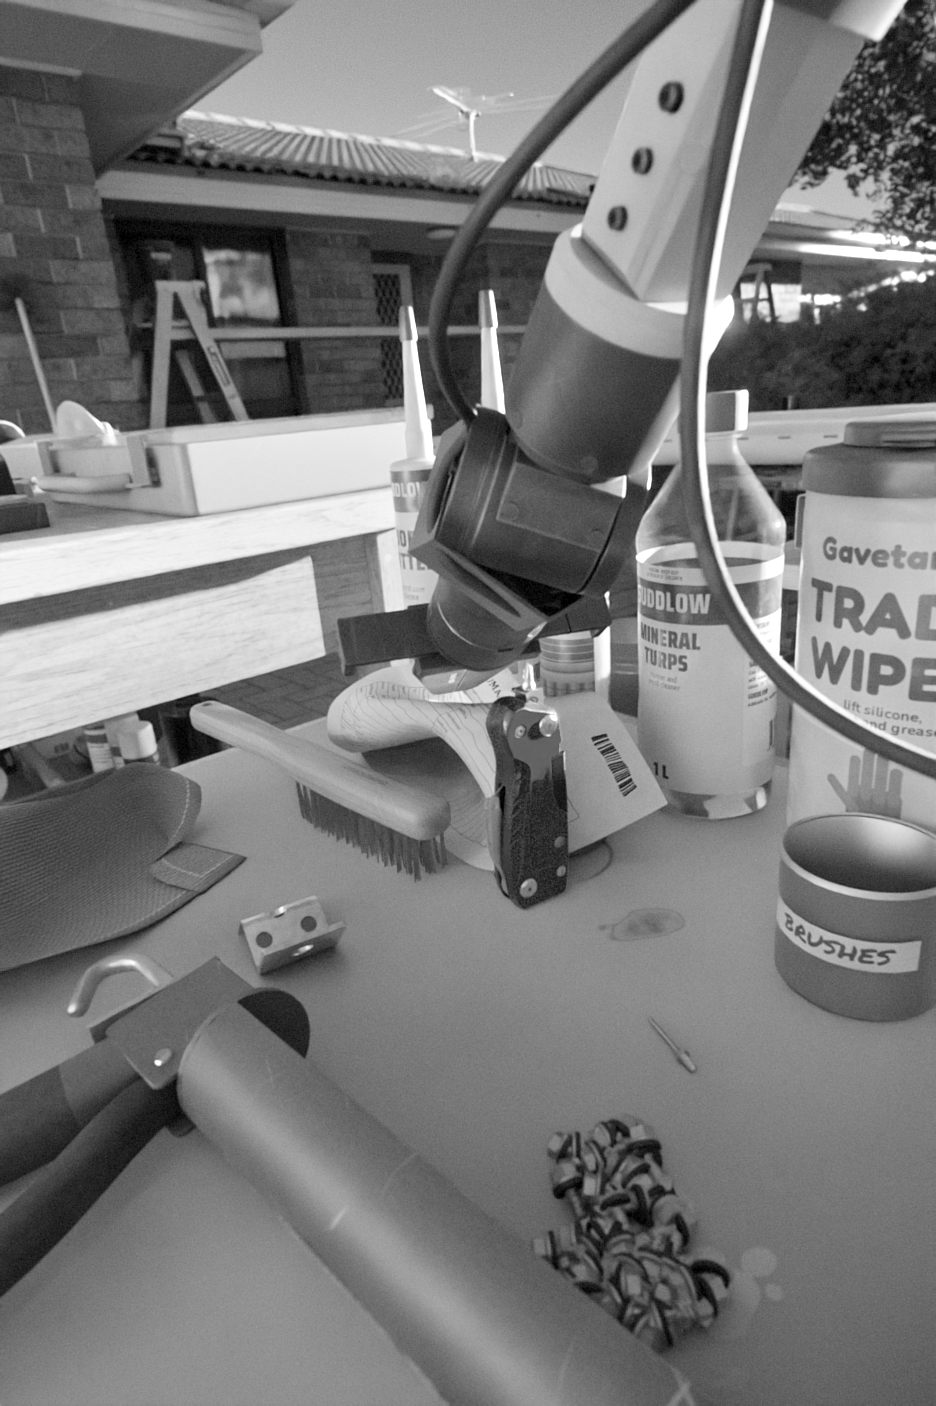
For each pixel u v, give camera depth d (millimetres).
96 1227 286
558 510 296
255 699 3031
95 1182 277
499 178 196
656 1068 331
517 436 294
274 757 559
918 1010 343
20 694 702
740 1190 279
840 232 9275
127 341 3360
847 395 5088
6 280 2949
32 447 1548
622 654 2430
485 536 308
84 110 3431
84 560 646
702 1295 238
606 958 398
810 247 9165
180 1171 304
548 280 253
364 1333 246
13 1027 387
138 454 731
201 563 708
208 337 4556
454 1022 365
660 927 417
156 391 4415
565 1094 323
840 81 206
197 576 780
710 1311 233
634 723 672
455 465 311
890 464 335
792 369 5300
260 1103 267
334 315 6234
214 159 4989
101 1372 241
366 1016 374
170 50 2953
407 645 438
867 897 324
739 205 223
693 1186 282
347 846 521
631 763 464
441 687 517
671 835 501
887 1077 318
